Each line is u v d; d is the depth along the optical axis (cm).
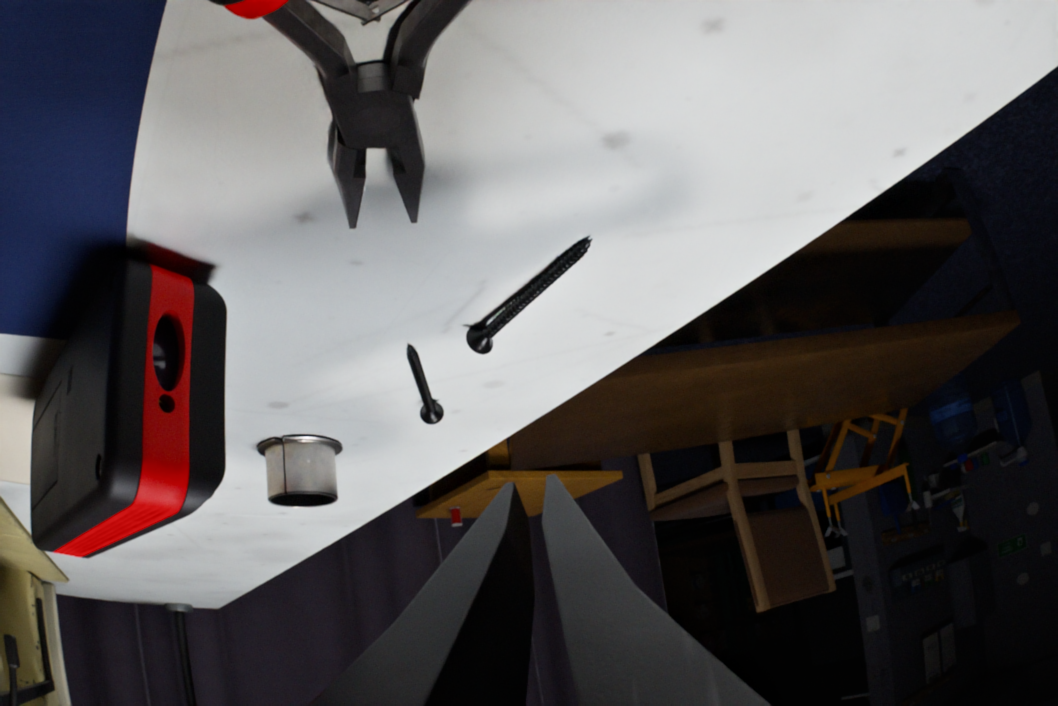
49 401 16.8
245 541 46.3
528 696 228.7
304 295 16.9
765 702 6.0
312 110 11.2
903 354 146.7
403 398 24.1
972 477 431.3
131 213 12.6
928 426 432.8
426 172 13.4
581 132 12.9
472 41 10.4
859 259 165.4
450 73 11.0
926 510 396.8
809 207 16.3
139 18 8.2
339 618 214.8
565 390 25.6
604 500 293.1
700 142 13.6
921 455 415.8
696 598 683.3
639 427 163.8
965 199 154.9
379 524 240.0
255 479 31.5
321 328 18.6
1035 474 384.1
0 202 10.7
